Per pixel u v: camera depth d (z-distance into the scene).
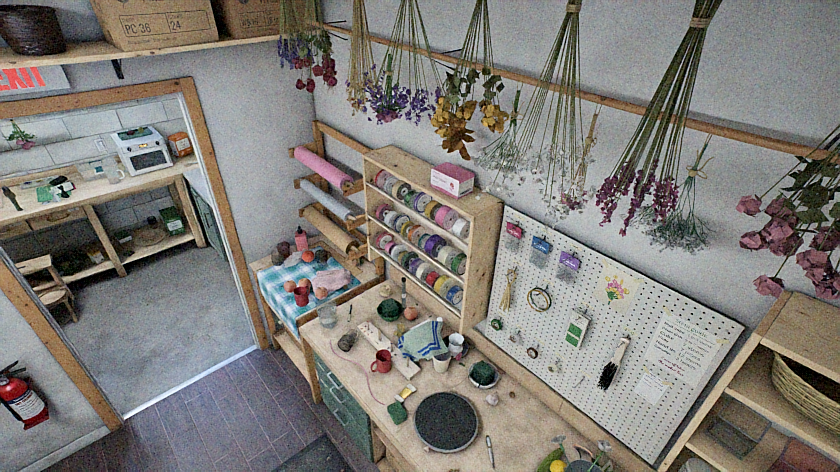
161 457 2.730
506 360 2.181
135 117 4.122
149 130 4.061
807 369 1.127
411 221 2.247
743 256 1.193
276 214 2.963
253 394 3.105
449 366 2.254
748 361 1.167
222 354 3.396
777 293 0.630
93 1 1.780
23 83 1.811
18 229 3.436
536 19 1.393
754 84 1.038
